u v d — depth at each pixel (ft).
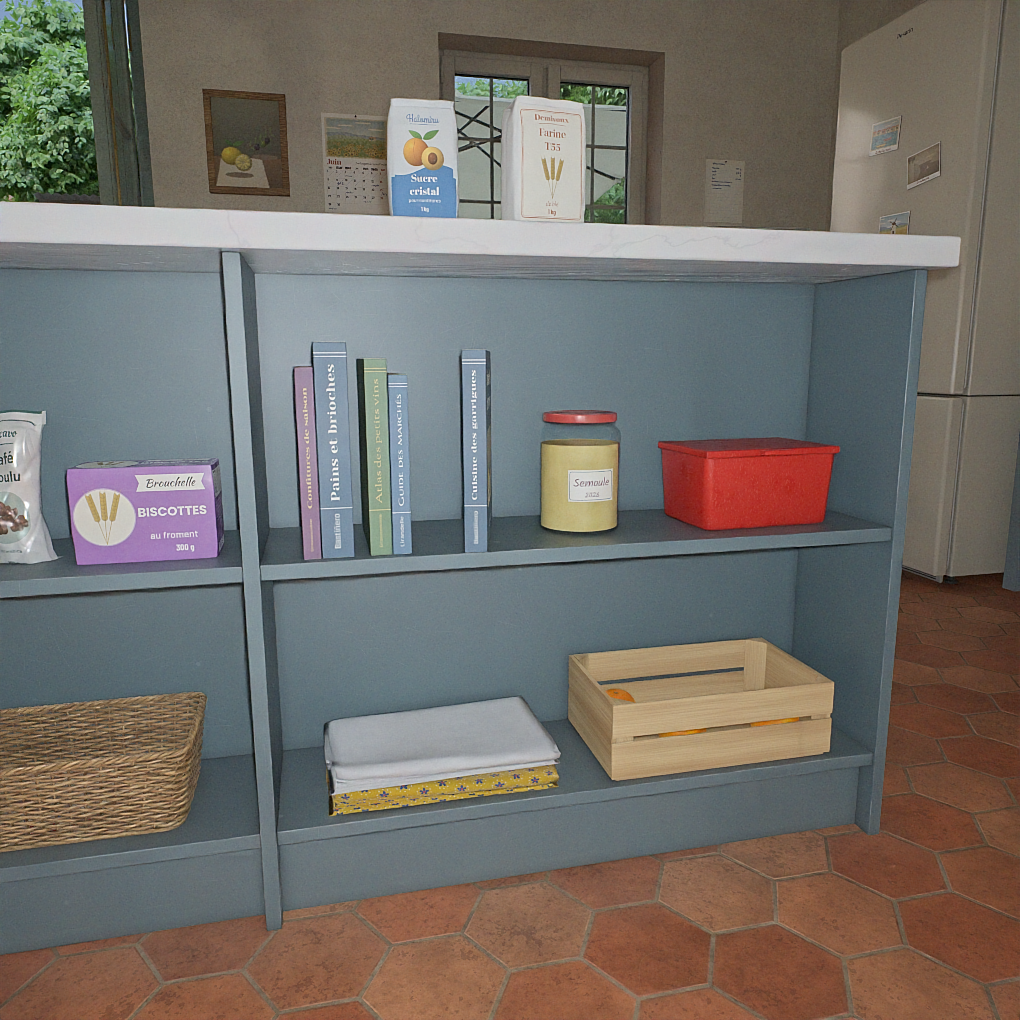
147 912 3.497
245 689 4.099
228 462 3.886
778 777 4.146
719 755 3.969
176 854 3.381
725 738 3.960
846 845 4.128
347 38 11.623
